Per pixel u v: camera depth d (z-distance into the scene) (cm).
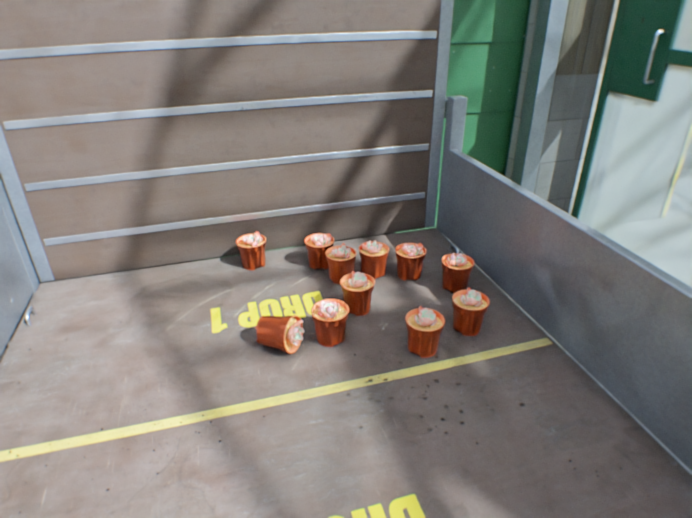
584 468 82.9
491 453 86.2
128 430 91.5
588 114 243.5
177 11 117.4
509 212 125.0
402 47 137.3
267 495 79.4
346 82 137.7
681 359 80.7
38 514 76.0
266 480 81.9
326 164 148.0
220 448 87.9
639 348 89.4
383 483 81.2
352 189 154.6
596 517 74.8
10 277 121.3
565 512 75.8
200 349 112.8
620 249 91.8
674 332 81.4
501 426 91.7
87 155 127.3
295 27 126.8
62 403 97.7
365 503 78.0
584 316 103.0
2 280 116.7
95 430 91.5
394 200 160.6
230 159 138.9
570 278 105.7
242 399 98.7
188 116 130.0
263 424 92.9
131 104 124.5
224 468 84.1
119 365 108.0
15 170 123.9
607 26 222.8
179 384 102.6
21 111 117.8
